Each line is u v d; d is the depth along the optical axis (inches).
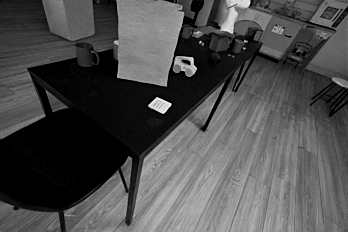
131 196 30.61
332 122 98.20
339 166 71.83
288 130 83.36
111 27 138.28
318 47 147.45
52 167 29.03
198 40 63.83
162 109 29.19
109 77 33.54
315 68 162.10
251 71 131.10
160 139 26.17
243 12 154.12
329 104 115.62
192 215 45.26
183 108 31.14
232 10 74.43
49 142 32.29
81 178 28.31
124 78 33.96
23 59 80.88
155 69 33.06
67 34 101.36
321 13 131.28
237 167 60.14
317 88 133.23
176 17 26.88
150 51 30.41
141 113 27.83
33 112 59.32
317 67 162.15
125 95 30.41
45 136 32.72
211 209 47.46
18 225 36.95
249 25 96.90
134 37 28.59
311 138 82.42
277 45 150.90
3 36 92.22
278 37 148.00
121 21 27.16
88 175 28.86
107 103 27.89
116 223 40.44
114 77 33.90
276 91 113.78
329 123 96.66
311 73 158.50
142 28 27.78
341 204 58.14
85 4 102.91
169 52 30.54
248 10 151.44
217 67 48.53
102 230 38.94
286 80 132.53
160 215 43.65
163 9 25.93
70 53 94.16
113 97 29.32
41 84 30.36
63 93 27.46
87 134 35.17
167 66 32.53
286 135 80.02
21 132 31.49
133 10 26.12
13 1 132.74
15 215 38.05
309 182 62.05
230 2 73.28
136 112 27.76
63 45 99.18
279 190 56.77
